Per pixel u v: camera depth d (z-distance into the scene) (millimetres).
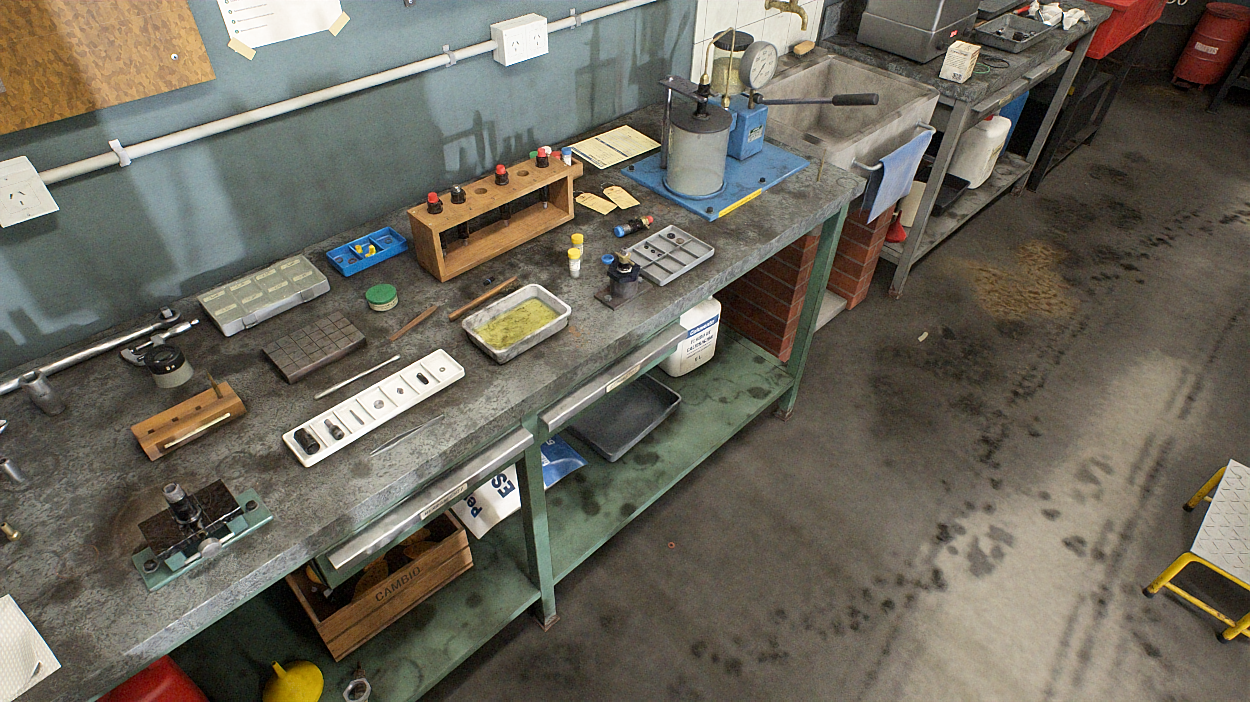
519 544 1809
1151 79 4663
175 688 1347
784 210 1692
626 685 1757
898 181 2185
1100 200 3520
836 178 1809
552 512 1881
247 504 1039
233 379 1241
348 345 1281
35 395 1133
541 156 1534
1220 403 2522
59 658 886
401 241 1539
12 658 876
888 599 1943
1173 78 4620
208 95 1258
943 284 2984
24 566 975
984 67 2428
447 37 1531
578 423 2107
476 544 1806
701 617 1890
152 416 1175
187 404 1157
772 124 2080
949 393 2521
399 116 1545
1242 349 2736
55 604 937
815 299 2049
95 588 955
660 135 1954
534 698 1729
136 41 1113
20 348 1250
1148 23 3388
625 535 2065
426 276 1468
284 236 1496
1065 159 3822
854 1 2596
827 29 2562
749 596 1938
